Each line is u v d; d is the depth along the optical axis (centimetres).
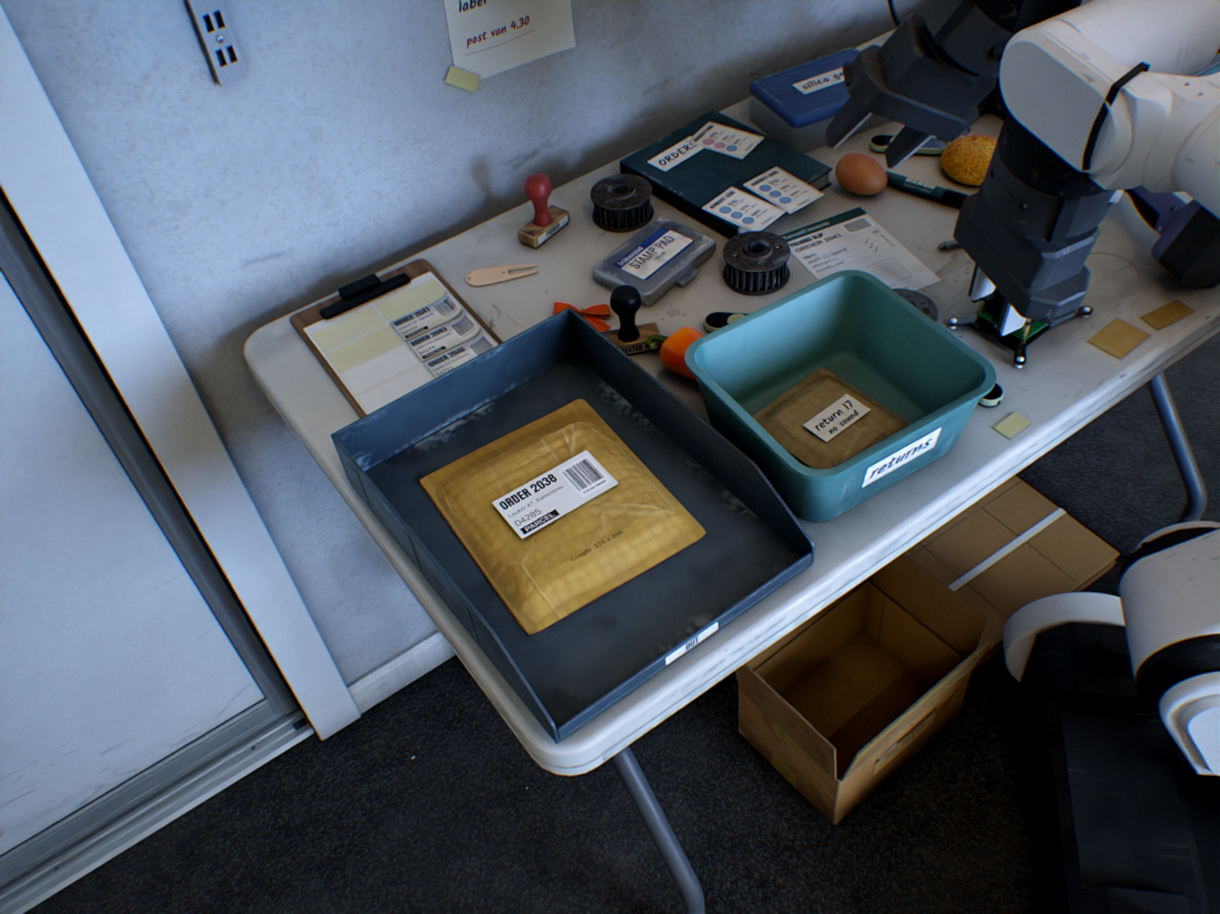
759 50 137.6
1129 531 177.4
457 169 121.1
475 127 119.3
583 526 88.9
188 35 96.2
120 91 95.5
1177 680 97.0
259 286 114.9
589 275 114.9
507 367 100.7
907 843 146.1
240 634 150.6
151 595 138.4
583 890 145.5
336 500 139.3
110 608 135.7
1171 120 60.4
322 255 117.2
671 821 150.9
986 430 95.5
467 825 153.0
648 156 125.5
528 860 148.9
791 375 101.1
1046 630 147.0
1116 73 61.7
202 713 156.5
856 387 100.0
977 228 83.5
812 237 116.0
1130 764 131.0
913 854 145.0
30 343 110.2
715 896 143.5
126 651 141.3
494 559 88.6
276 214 111.2
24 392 112.8
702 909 126.0
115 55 93.6
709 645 83.1
